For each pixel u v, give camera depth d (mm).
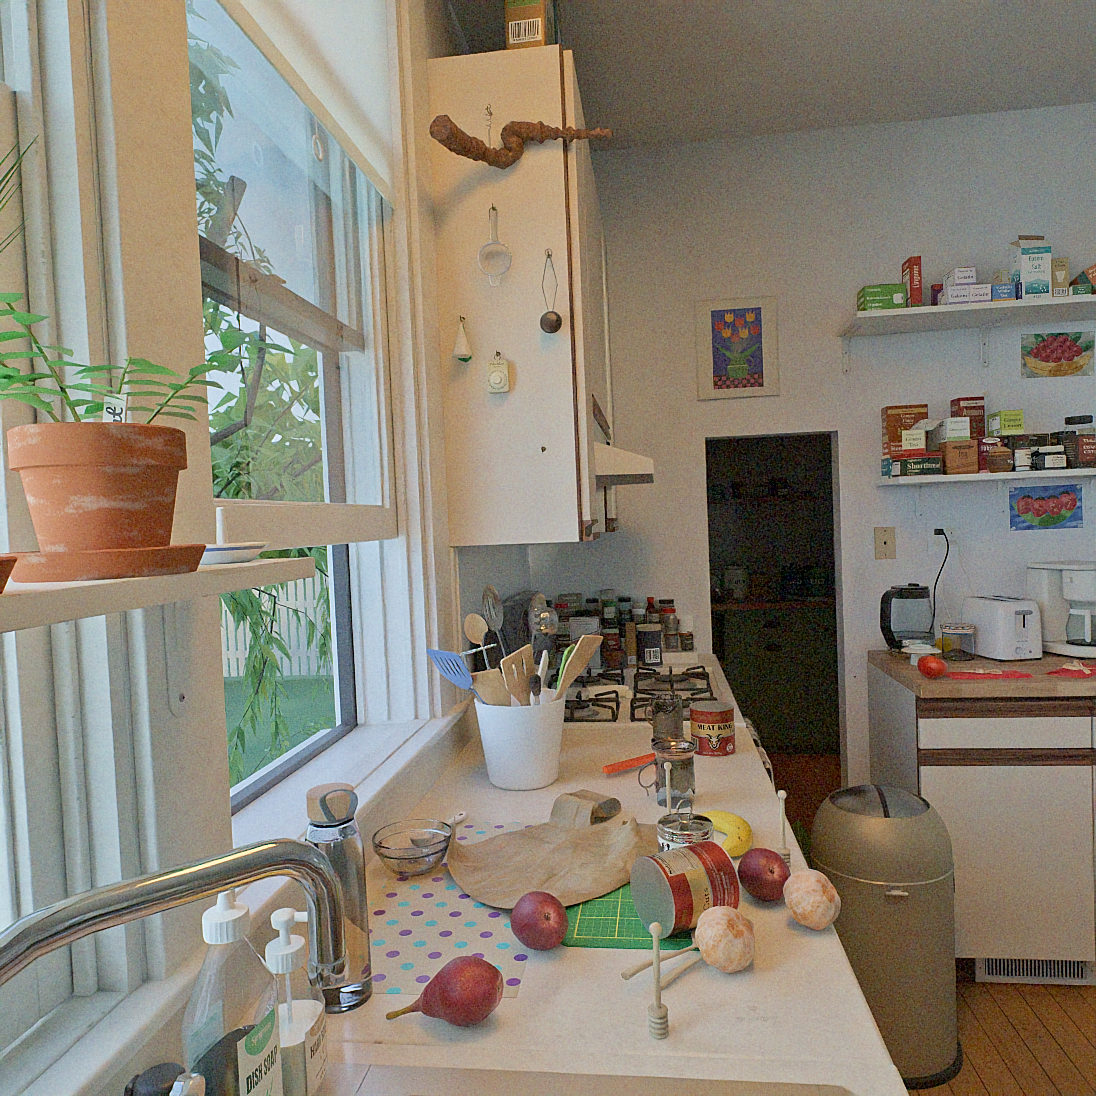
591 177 2286
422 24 1770
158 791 750
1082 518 2862
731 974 925
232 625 11193
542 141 1760
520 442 1812
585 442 1800
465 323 1816
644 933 1018
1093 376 2840
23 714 680
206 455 851
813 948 973
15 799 681
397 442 1670
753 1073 761
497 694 1555
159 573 559
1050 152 2828
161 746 757
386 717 1699
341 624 1683
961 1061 2112
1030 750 2358
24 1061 635
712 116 2792
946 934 2073
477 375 1818
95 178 722
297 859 491
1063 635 2754
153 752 744
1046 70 2583
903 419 2830
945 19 2288
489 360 1813
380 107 1582
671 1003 875
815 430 2965
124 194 732
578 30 2268
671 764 1450
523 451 1812
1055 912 2372
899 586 2828
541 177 1782
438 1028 849
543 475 1809
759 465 5174
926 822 2082
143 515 564
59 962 710
